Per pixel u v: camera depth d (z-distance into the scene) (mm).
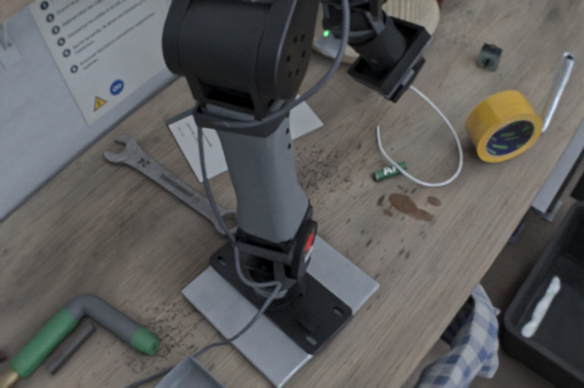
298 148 802
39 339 625
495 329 668
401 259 685
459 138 791
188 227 739
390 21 614
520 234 1598
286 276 586
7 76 672
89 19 727
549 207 1610
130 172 804
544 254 1313
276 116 367
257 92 341
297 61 348
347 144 800
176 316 665
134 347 625
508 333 1267
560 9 962
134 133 850
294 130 819
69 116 798
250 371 617
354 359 615
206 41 330
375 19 564
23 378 627
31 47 678
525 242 1580
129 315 670
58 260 725
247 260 601
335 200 745
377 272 677
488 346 658
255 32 319
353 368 609
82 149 857
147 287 691
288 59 335
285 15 314
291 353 612
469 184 742
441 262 677
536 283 1379
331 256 681
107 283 698
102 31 758
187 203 753
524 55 888
